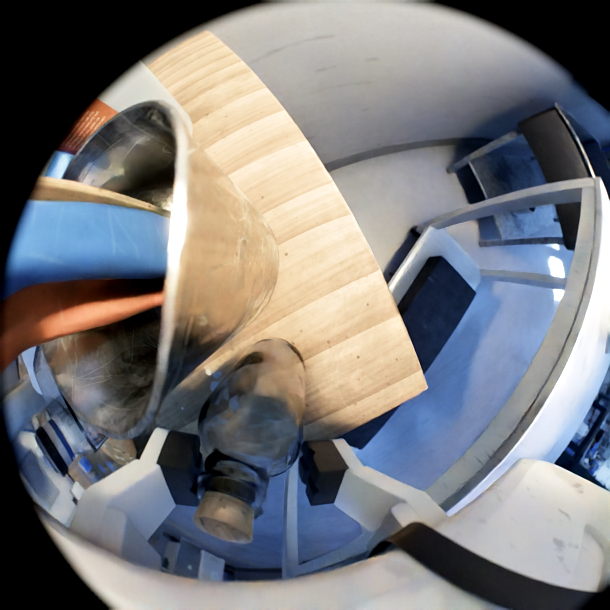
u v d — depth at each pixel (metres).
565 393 0.164
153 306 0.054
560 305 0.175
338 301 0.118
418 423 1.357
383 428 1.315
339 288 0.116
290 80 0.168
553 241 0.508
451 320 0.782
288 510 0.549
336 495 0.056
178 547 1.505
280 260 0.106
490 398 1.436
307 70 0.148
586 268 0.137
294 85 0.189
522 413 0.180
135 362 0.052
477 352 1.253
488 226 0.980
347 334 0.126
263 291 0.081
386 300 0.123
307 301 0.116
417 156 0.793
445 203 0.908
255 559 2.106
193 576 1.213
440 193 0.884
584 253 0.140
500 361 1.328
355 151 0.661
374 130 0.515
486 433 0.212
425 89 0.261
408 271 0.793
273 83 0.160
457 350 1.216
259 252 0.062
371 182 0.829
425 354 0.811
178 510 1.430
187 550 1.593
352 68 0.165
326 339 0.125
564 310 0.168
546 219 0.792
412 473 1.566
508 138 0.359
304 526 1.677
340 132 0.475
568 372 0.150
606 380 2.897
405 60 0.132
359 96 0.290
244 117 0.065
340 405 0.141
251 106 0.062
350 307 0.121
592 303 0.129
